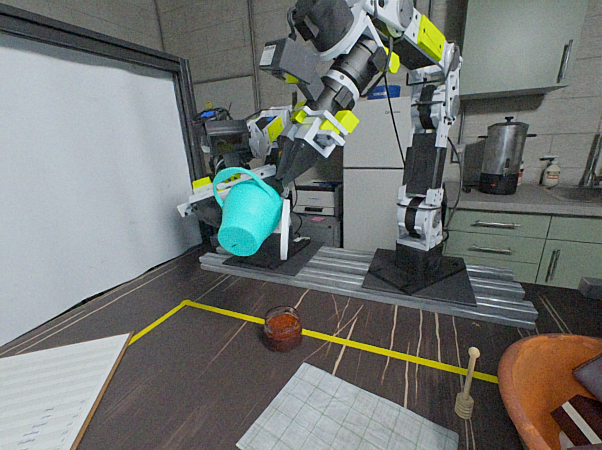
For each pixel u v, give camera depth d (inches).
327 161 91.50
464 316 22.09
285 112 28.56
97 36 24.23
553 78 53.74
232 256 31.34
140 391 16.84
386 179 60.58
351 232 67.95
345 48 12.88
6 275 21.51
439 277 24.13
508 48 55.10
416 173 22.78
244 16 88.16
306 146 13.25
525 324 20.50
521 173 67.21
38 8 71.67
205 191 17.88
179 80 33.62
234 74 95.80
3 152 20.91
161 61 30.16
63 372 18.30
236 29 90.56
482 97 67.00
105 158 27.61
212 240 39.45
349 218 67.03
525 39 53.69
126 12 91.47
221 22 91.96
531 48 53.73
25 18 19.90
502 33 54.79
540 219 53.46
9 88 20.88
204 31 95.52
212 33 94.51
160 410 15.59
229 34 92.09
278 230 29.41
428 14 68.88
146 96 31.23
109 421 15.09
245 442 13.69
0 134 20.67
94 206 26.92
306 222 73.01
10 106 21.02
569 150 65.75
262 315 23.57
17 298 22.18
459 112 72.43
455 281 24.11
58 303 24.95
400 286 22.99
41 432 14.49
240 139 17.82
